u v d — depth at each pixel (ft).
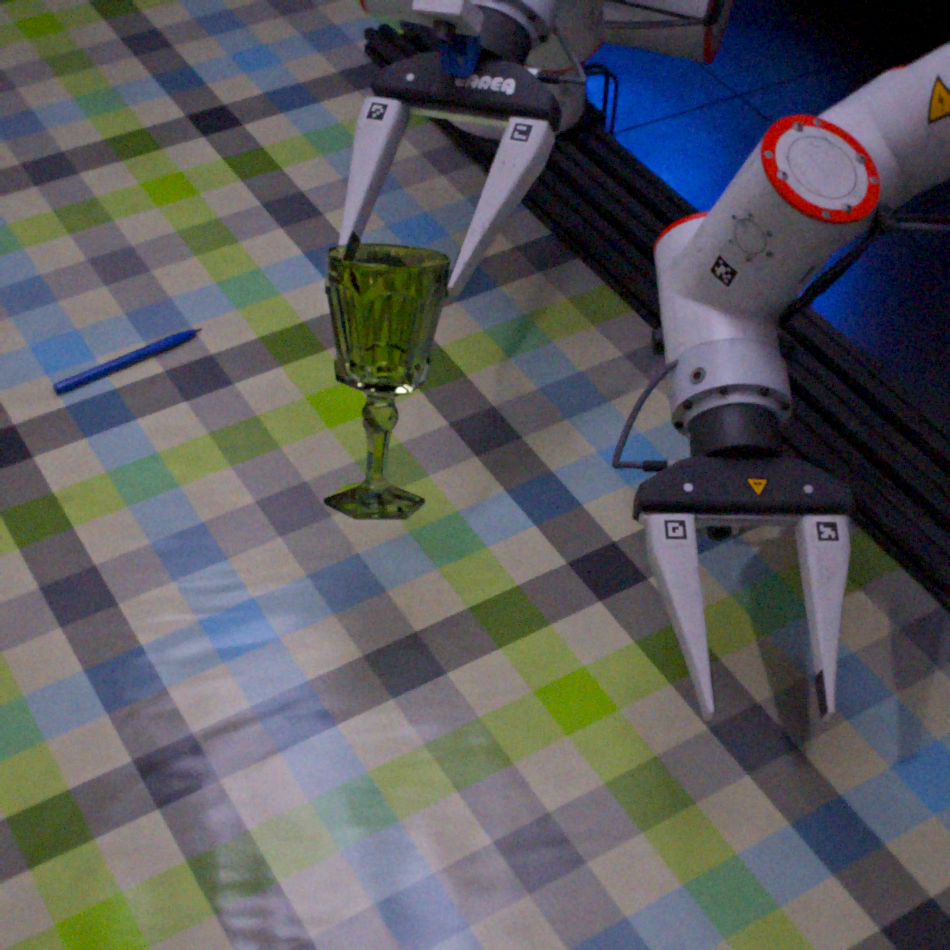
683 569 3.129
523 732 3.539
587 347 4.487
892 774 3.486
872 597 3.851
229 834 3.333
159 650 3.675
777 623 3.784
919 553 3.832
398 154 5.147
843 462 4.065
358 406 4.286
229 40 5.627
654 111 10.073
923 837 3.374
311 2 5.835
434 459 4.149
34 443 4.150
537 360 4.441
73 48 5.559
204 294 4.609
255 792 3.409
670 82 10.326
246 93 5.383
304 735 3.517
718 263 3.244
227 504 4.013
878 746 3.538
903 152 3.189
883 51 10.574
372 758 3.479
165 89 5.387
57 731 3.507
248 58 5.544
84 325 4.495
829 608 3.122
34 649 3.667
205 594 3.800
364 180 3.514
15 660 3.643
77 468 4.089
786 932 3.207
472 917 3.212
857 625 3.786
